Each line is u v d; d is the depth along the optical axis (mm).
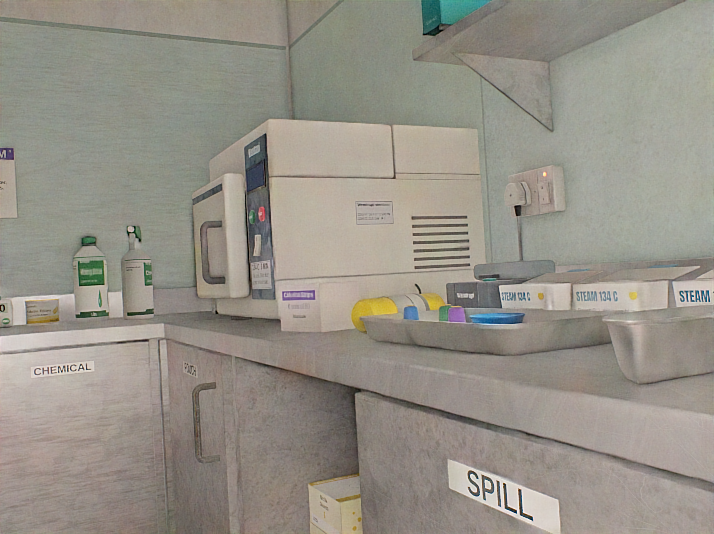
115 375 1604
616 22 1107
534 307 1002
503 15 1047
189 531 1482
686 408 374
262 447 1202
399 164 1337
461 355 667
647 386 446
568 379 491
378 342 847
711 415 356
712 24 1000
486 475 527
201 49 2337
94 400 1582
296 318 1112
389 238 1320
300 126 1250
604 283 881
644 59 1108
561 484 455
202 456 1219
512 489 500
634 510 402
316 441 1247
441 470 584
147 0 2266
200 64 2334
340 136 1284
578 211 1249
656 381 458
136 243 1949
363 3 1952
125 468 1605
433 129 1375
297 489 1227
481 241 1414
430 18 1147
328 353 782
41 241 2095
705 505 360
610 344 687
